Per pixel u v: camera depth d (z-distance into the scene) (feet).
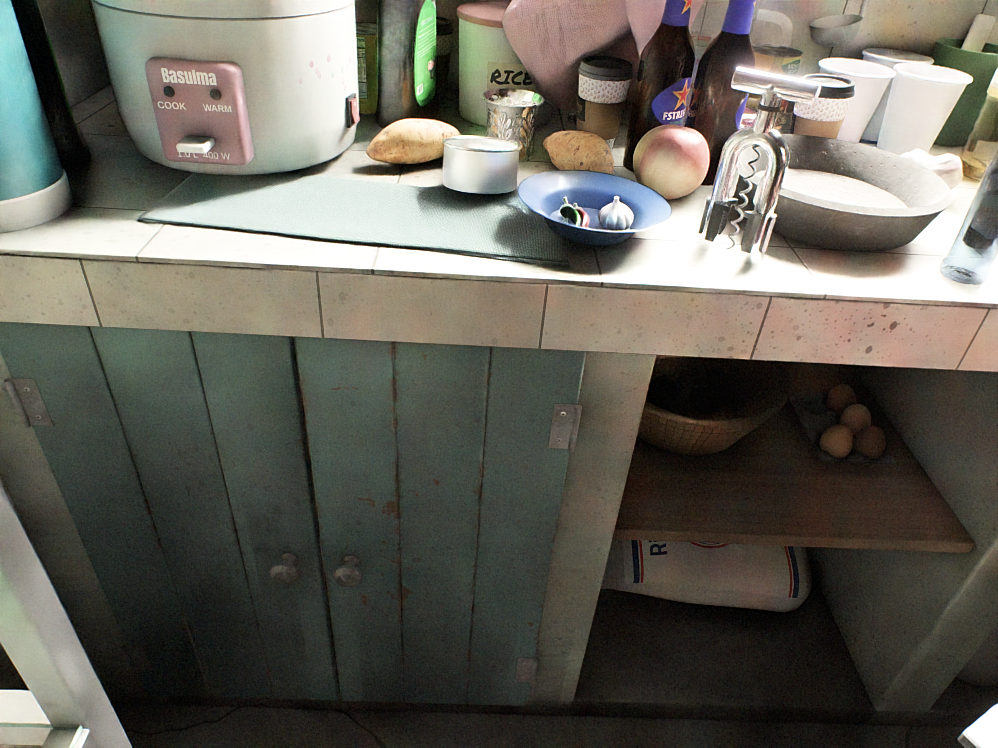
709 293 2.042
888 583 3.561
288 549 2.779
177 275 1.995
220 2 2.033
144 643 3.152
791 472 3.250
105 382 2.290
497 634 3.124
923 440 3.343
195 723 3.510
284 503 2.625
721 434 3.061
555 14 2.620
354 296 2.038
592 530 2.809
